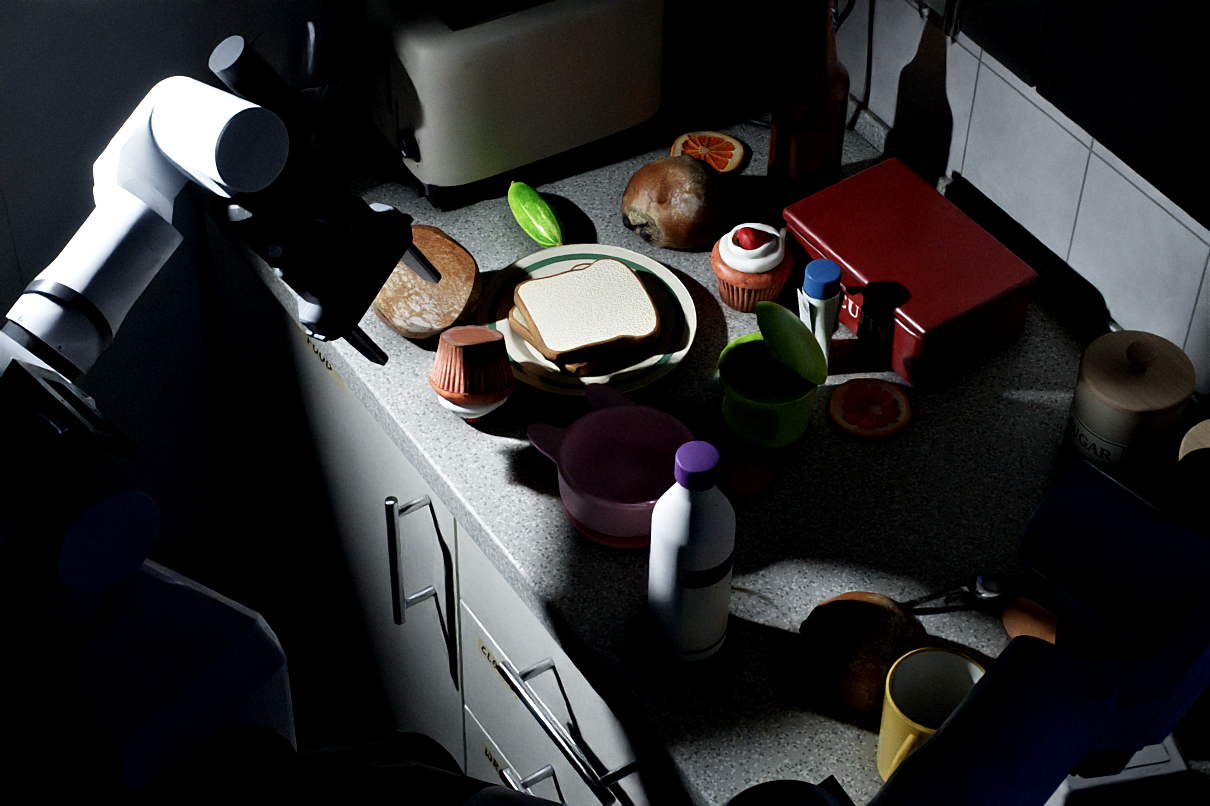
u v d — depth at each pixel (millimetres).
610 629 1875
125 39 2236
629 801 1973
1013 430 2039
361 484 2264
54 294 1707
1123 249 2041
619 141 2285
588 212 2229
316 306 1884
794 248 2138
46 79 2212
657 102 2280
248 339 2399
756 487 1976
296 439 2393
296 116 1800
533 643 2022
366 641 2465
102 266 1720
